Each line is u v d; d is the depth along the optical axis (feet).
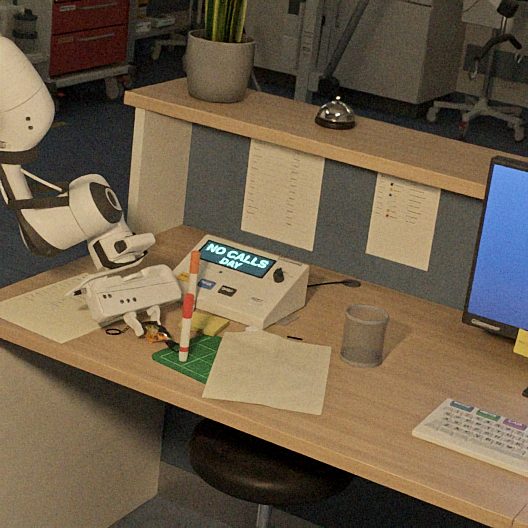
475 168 8.488
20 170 7.766
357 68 24.942
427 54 24.302
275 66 25.844
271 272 8.817
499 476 7.049
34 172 19.143
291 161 9.647
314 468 8.169
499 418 7.563
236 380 7.767
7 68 7.343
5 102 7.404
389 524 10.026
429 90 24.865
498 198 8.018
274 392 7.680
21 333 8.078
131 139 21.356
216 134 9.926
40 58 21.389
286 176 9.702
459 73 25.888
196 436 8.400
